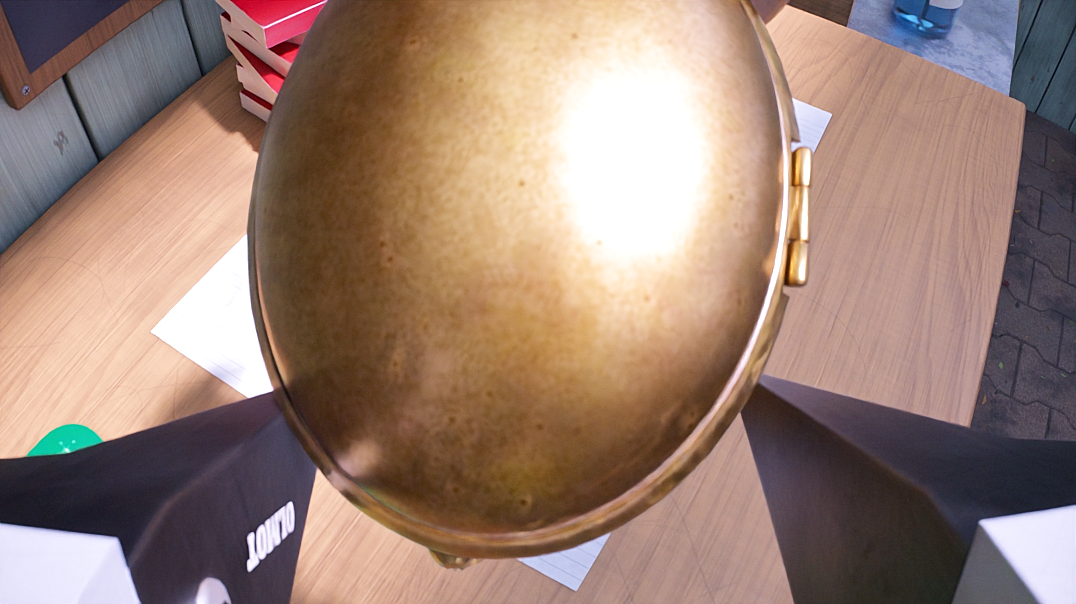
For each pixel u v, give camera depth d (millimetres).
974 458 65
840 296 489
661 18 77
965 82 641
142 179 547
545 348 74
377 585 374
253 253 91
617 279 74
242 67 549
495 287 73
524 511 79
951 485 58
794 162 87
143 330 464
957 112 613
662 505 403
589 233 73
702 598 372
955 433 74
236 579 70
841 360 459
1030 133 2026
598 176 73
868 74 638
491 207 73
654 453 79
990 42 761
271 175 85
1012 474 59
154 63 575
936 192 551
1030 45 1919
